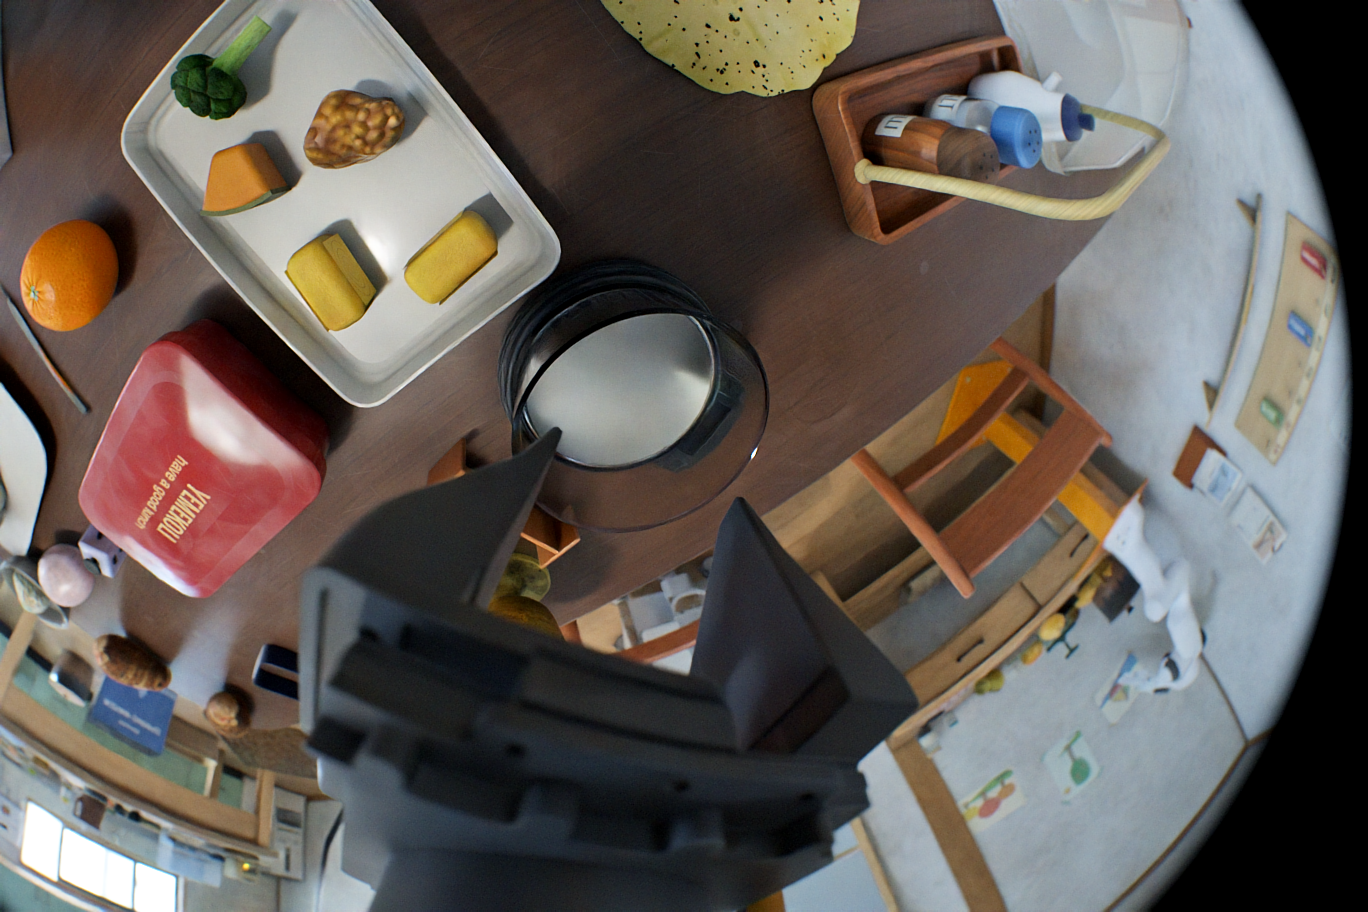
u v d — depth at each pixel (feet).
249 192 0.529
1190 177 1.203
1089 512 3.032
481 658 0.183
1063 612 3.441
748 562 0.361
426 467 0.934
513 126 0.651
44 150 0.421
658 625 4.534
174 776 5.904
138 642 1.113
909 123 0.597
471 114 0.630
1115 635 3.183
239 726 1.207
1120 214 2.416
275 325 0.665
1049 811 2.176
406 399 0.851
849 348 0.979
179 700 4.296
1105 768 1.911
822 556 5.805
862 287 0.903
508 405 0.812
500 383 0.814
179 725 4.488
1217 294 1.339
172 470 0.633
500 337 0.825
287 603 1.081
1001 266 0.948
